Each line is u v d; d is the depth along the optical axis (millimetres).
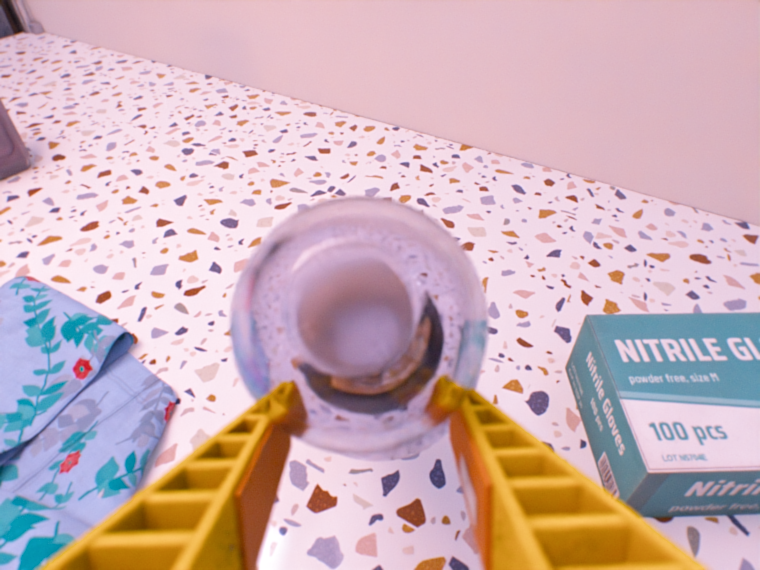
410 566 314
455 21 595
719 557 317
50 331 427
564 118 600
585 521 64
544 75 581
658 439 304
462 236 547
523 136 639
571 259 521
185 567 57
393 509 339
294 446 372
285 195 602
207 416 389
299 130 717
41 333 428
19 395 394
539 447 84
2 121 593
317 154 670
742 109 504
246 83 823
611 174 612
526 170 643
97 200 594
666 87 526
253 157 664
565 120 600
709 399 324
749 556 318
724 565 314
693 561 56
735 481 301
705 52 491
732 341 358
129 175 633
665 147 562
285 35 728
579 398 391
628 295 484
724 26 472
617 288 491
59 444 368
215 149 679
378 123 732
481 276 502
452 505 341
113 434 362
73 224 561
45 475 349
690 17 481
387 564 315
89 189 611
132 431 360
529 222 565
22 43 970
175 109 764
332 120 739
